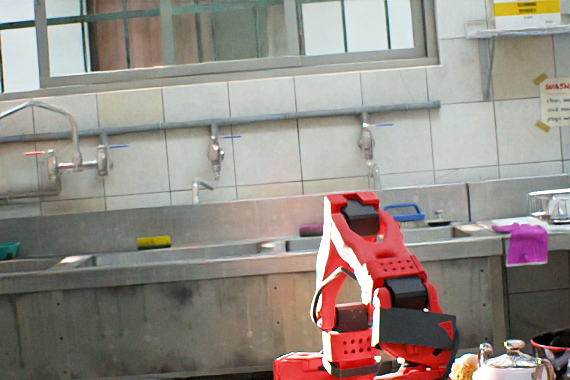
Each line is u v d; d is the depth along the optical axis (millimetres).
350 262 1222
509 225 3461
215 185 3826
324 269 1301
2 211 3979
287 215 3923
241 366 3358
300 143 3974
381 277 1159
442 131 3975
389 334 1133
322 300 1312
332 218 1257
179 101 3967
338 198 1285
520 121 3974
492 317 3356
